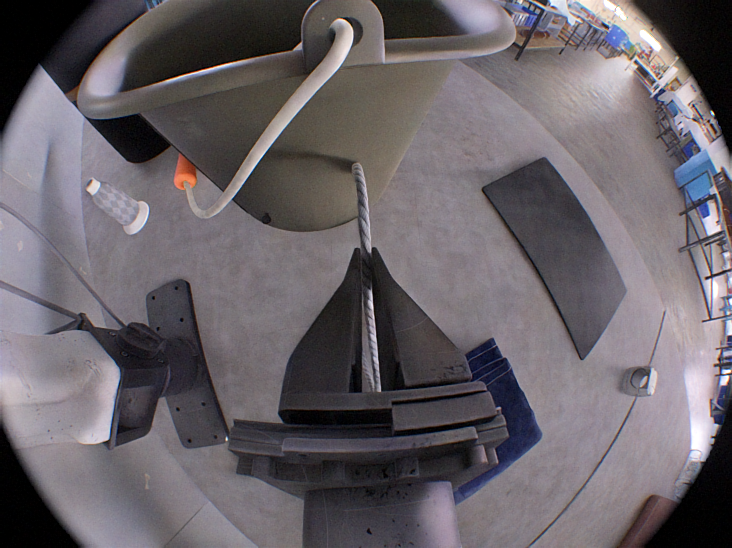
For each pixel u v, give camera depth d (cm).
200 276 27.3
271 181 16.3
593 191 35.7
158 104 5.5
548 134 38.2
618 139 170.9
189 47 15.3
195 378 22.7
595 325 28.5
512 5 174.4
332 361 7.3
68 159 50.5
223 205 10.9
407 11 16.5
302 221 25.2
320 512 5.7
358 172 12.8
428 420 5.8
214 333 25.9
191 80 5.3
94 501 14.7
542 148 36.7
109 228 27.9
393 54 6.1
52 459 12.4
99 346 10.5
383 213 30.6
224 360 25.3
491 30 7.5
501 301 28.9
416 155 33.3
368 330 14.8
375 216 30.4
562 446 24.3
